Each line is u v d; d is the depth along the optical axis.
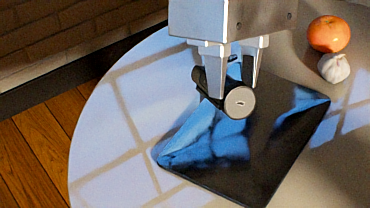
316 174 0.953
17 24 1.882
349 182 0.941
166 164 0.962
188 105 1.051
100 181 0.954
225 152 0.974
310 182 0.943
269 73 1.084
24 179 1.889
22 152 1.957
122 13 2.076
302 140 0.986
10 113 2.042
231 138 0.992
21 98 2.030
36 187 1.869
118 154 0.987
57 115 2.055
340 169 0.958
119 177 0.958
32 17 1.888
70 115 2.054
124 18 2.094
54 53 2.027
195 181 0.941
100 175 0.961
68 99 2.101
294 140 0.987
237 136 0.995
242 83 0.600
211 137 0.995
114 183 0.951
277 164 0.957
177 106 1.051
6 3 1.809
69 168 0.971
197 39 0.550
